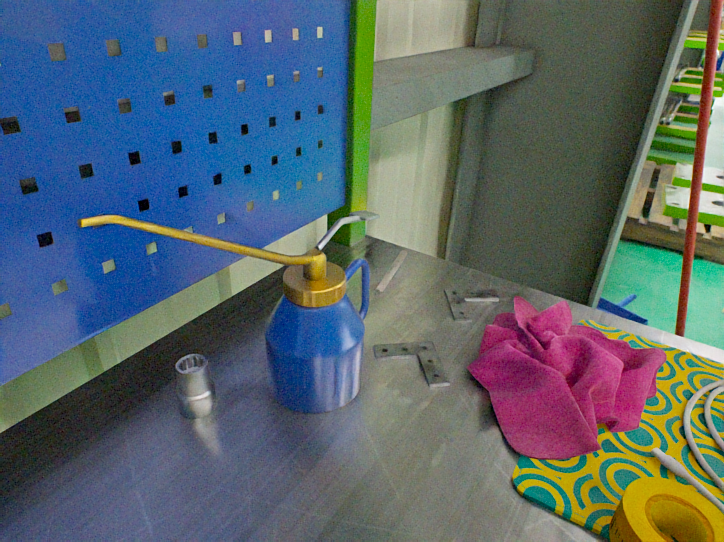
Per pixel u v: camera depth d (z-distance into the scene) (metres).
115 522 0.324
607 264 1.379
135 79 0.356
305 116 0.526
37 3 0.291
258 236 0.521
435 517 0.338
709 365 0.487
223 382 0.439
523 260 1.573
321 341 0.382
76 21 0.312
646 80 1.209
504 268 1.620
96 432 0.385
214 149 0.436
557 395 0.401
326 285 0.380
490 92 1.419
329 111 0.558
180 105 0.394
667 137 4.710
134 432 0.387
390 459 0.377
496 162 1.493
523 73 1.276
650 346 0.508
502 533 0.330
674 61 1.127
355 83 0.568
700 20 5.037
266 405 0.418
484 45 1.293
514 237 1.558
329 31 0.517
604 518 0.339
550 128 1.372
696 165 1.219
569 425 0.392
